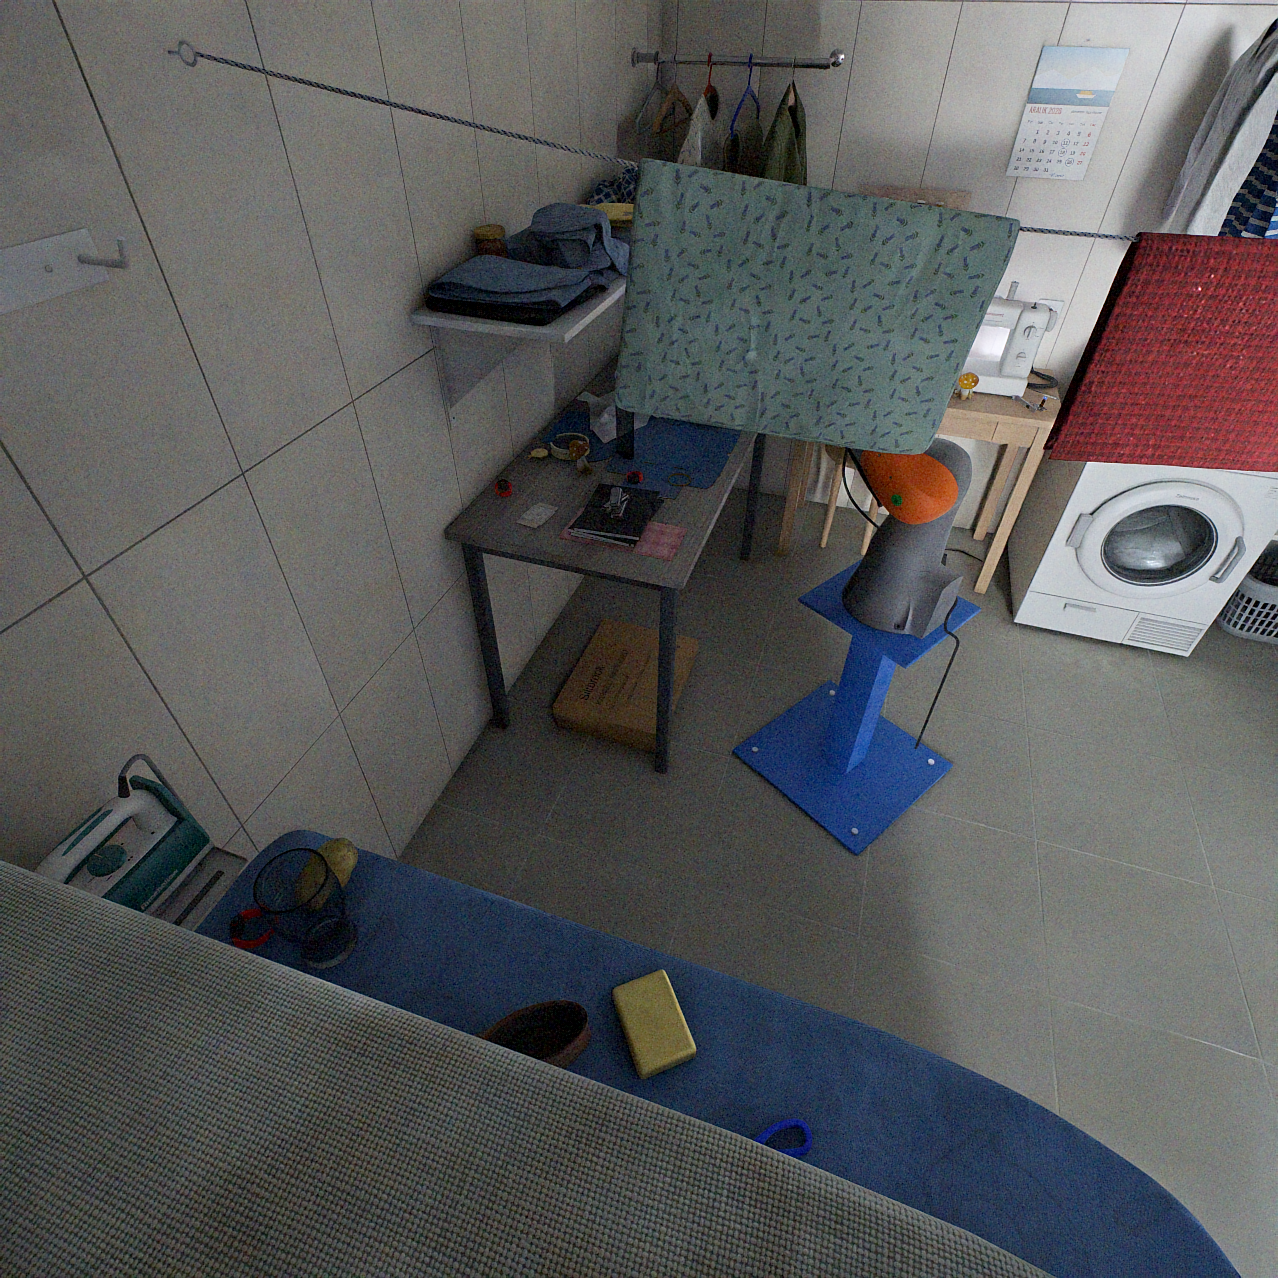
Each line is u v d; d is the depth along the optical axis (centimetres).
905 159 250.0
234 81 103.9
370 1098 11.0
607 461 212.0
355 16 122.0
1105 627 265.3
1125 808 215.1
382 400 150.8
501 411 200.4
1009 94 230.8
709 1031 84.5
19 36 78.9
